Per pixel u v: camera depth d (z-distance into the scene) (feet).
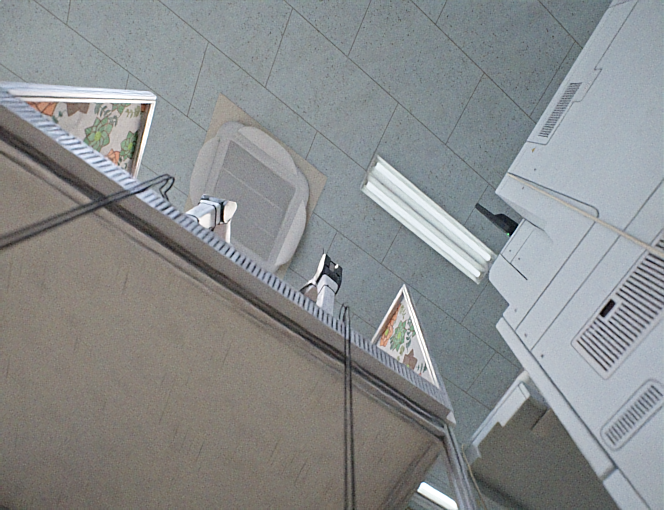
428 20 6.457
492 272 3.738
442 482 10.595
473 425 9.803
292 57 6.695
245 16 6.472
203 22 6.514
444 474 10.478
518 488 2.604
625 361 1.696
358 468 2.499
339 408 2.312
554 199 2.626
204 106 7.017
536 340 2.264
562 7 6.360
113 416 2.361
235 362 2.195
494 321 8.640
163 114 7.078
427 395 2.204
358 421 2.348
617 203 2.101
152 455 2.481
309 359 2.053
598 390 1.762
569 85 3.050
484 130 7.106
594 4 6.338
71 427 2.399
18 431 2.418
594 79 2.766
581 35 6.509
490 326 8.691
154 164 7.425
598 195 2.261
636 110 2.247
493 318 8.611
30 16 6.516
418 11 6.410
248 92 6.917
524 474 2.554
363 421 2.348
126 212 1.843
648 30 2.429
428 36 6.546
